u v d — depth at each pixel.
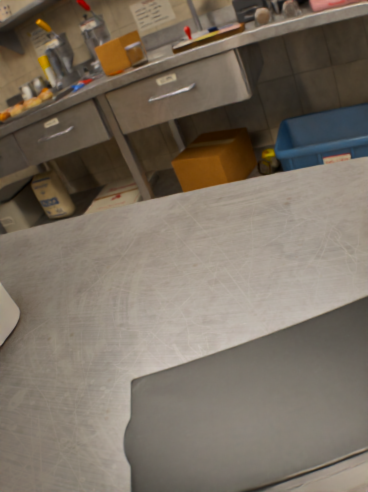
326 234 0.215
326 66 1.791
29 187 2.533
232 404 0.123
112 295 0.244
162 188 2.105
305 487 0.100
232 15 1.739
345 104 1.878
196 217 0.286
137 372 0.184
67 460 0.153
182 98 1.404
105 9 1.879
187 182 1.825
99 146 2.410
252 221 0.254
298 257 0.209
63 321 0.240
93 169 2.526
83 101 1.508
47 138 1.599
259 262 0.218
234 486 0.100
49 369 0.207
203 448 0.113
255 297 0.197
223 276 0.220
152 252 0.269
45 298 0.271
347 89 1.829
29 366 0.215
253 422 0.115
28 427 0.176
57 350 0.219
